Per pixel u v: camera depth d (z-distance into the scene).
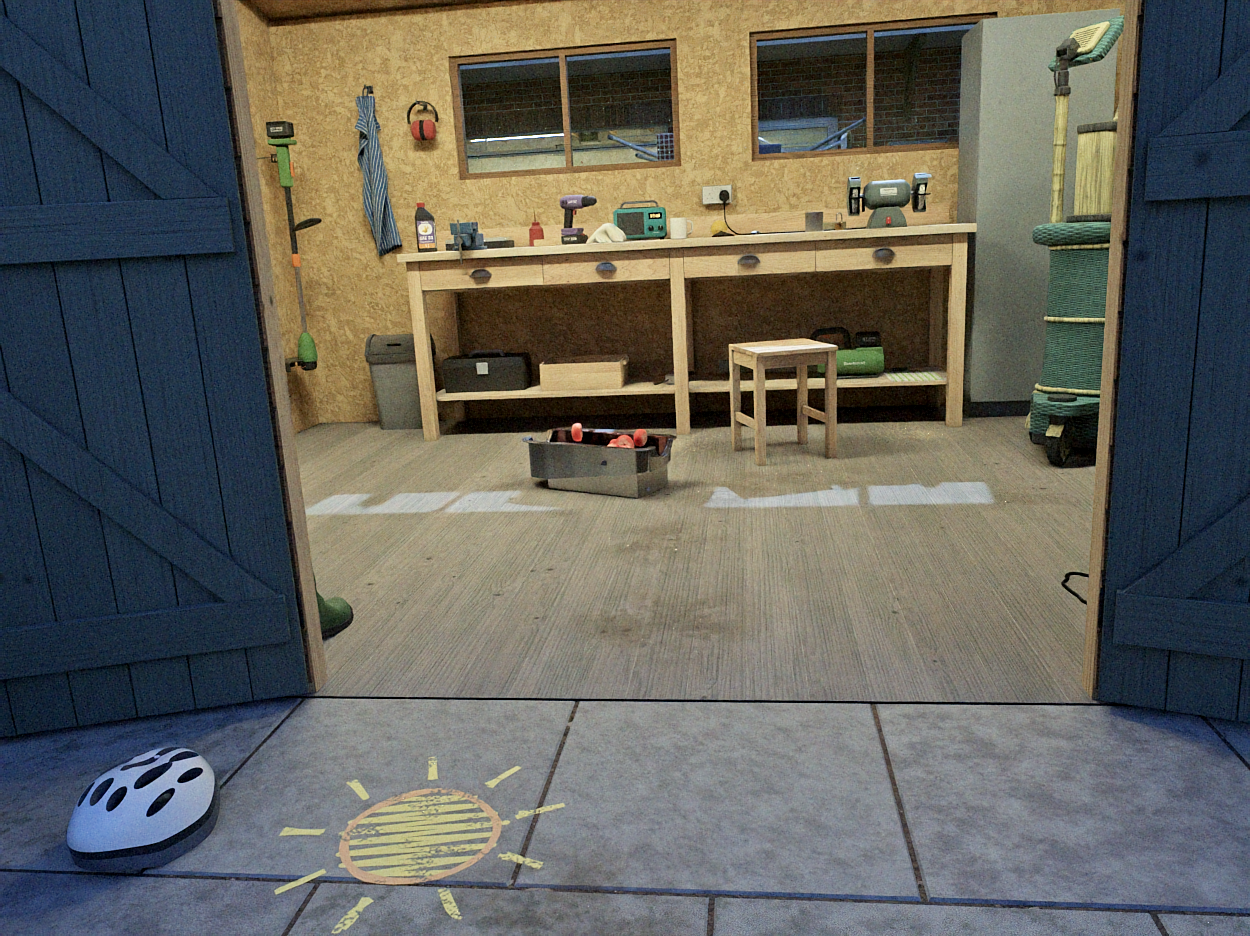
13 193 1.752
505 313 5.171
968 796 1.614
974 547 2.818
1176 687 1.793
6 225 1.741
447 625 2.455
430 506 3.582
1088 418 3.680
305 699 2.105
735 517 3.238
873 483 3.564
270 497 1.969
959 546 2.833
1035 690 1.955
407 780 1.756
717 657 2.186
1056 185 3.708
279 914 1.419
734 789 1.672
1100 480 1.833
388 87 4.964
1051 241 3.624
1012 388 4.531
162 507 1.921
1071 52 3.587
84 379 1.845
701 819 1.592
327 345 5.336
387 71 4.946
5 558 1.883
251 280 1.883
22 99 1.730
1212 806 1.551
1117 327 1.732
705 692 2.023
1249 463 1.657
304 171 5.121
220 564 1.956
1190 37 1.556
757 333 5.032
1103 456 1.815
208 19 1.760
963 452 3.958
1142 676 1.816
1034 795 1.606
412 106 4.904
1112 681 1.842
